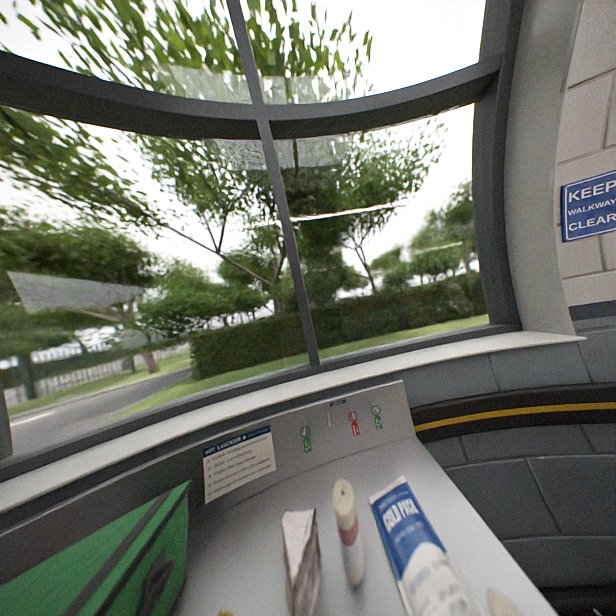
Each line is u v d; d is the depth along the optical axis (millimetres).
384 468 476
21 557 449
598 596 630
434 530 373
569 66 629
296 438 505
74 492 493
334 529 395
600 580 651
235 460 484
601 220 651
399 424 543
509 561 351
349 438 524
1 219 5322
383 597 329
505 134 729
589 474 655
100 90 580
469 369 620
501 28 729
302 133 680
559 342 629
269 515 445
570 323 654
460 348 649
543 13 683
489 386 628
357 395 526
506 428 604
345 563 344
